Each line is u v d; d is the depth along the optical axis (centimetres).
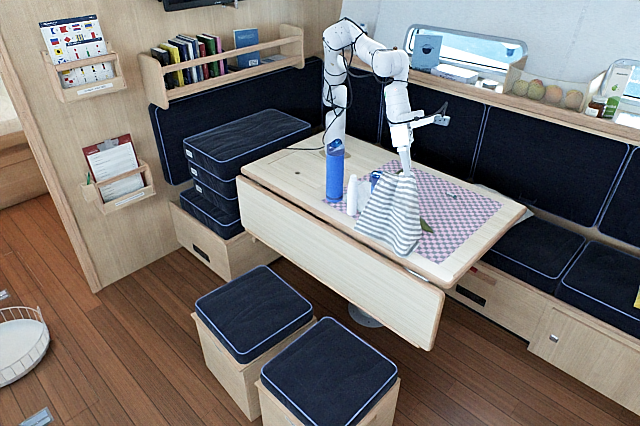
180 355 204.0
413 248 152.8
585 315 178.9
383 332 215.6
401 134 133.1
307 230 177.2
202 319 170.8
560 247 201.3
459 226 164.1
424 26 254.8
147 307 228.3
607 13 198.8
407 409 182.7
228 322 164.8
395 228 150.5
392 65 127.0
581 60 211.0
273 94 261.5
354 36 146.6
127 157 214.6
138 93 209.8
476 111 223.3
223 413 180.8
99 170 206.9
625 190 190.1
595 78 195.4
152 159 229.7
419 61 244.0
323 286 241.5
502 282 201.1
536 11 217.3
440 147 246.9
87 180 202.2
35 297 233.7
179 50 205.2
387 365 150.0
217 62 221.6
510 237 206.3
